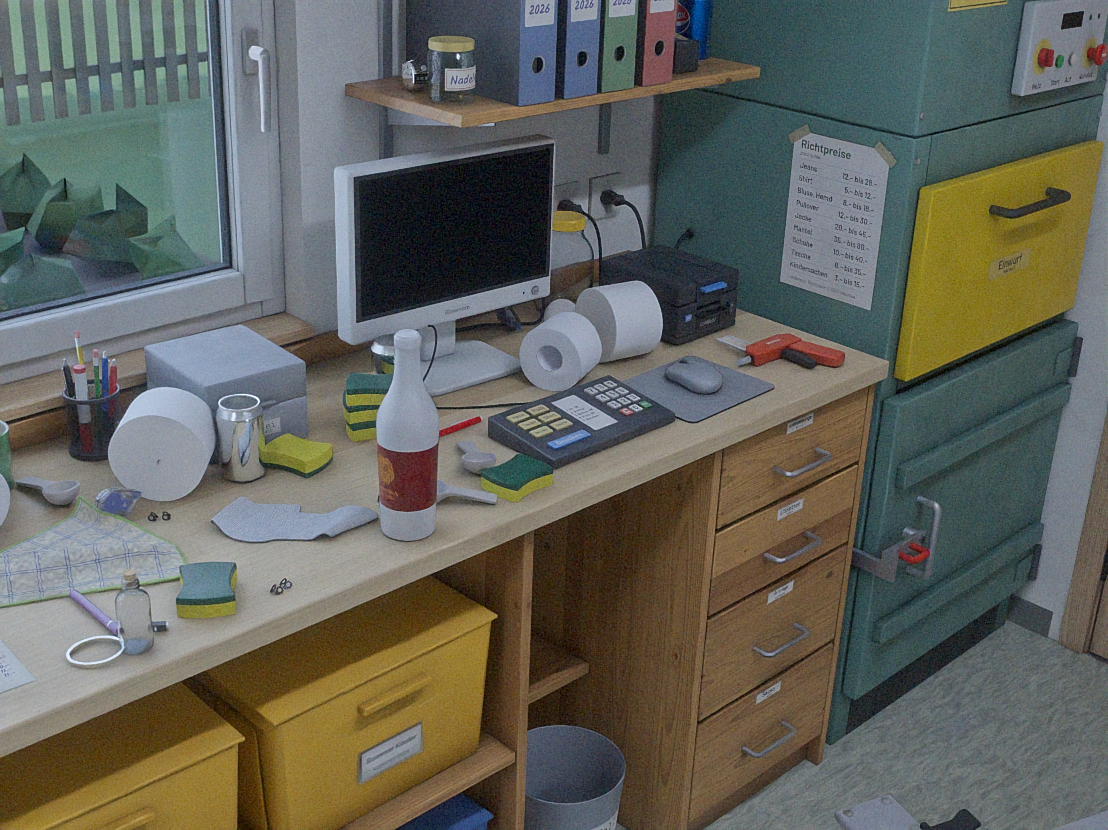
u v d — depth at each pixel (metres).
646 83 2.405
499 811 2.277
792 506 2.535
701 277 2.608
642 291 2.492
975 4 2.477
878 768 2.941
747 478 2.403
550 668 2.671
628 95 2.388
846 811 2.575
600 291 2.467
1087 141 2.936
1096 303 3.113
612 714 2.681
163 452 1.959
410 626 2.059
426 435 1.852
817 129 2.620
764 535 2.500
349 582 1.810
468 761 2.172
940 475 2.868
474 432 2.234
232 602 1.724
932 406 2.749
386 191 2.224
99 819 1.693
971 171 2.650
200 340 2.208
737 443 2.348
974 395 2.862
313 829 1.975
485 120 2.182
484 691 2.217
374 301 2.280
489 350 2.520
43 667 1.613
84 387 2.068
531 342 2.376
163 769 1.743
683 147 2.864
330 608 1.789
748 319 2.749
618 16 2.308
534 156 2.403
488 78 2.254
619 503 2.512
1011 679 3.253
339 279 2.264
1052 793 2.882
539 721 2.855
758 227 2.780
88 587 1.768
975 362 2.871
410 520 1.896
